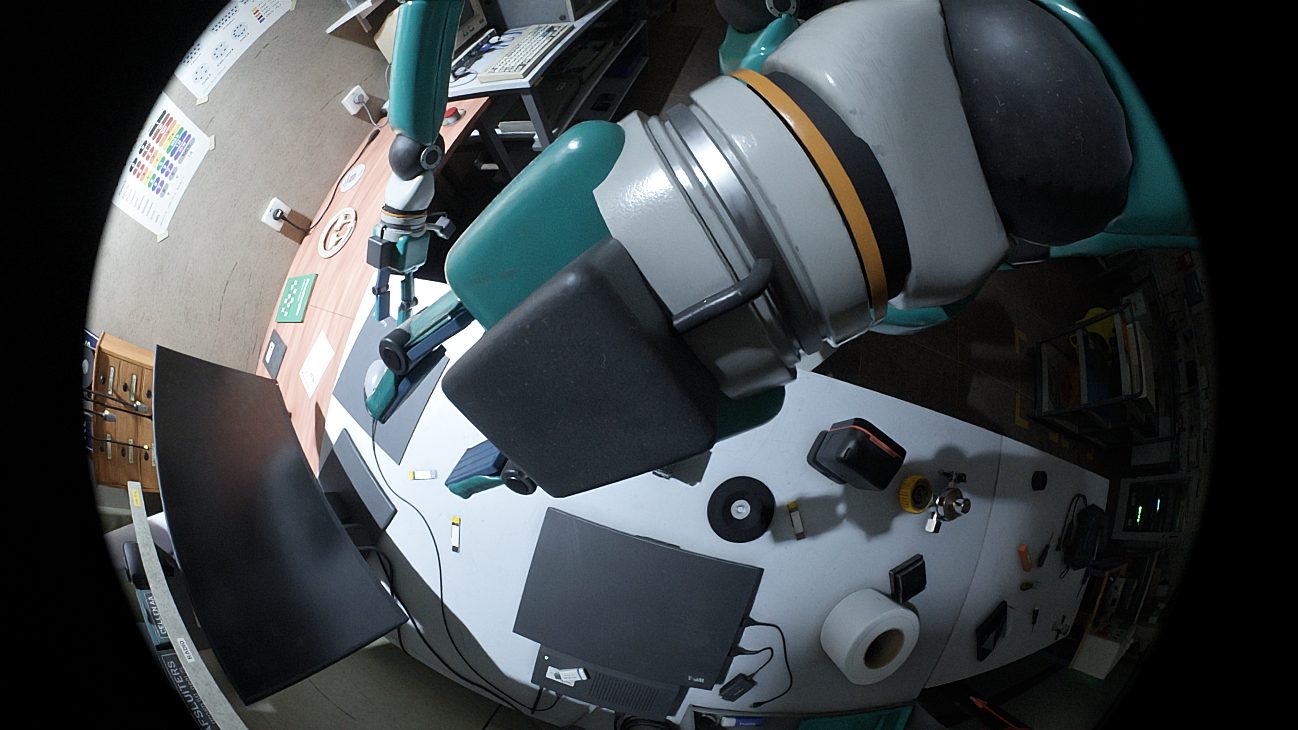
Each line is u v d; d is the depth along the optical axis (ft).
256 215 1.602
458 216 4.799
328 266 2.237
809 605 1.608
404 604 1.665
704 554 1.696
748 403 0.223
